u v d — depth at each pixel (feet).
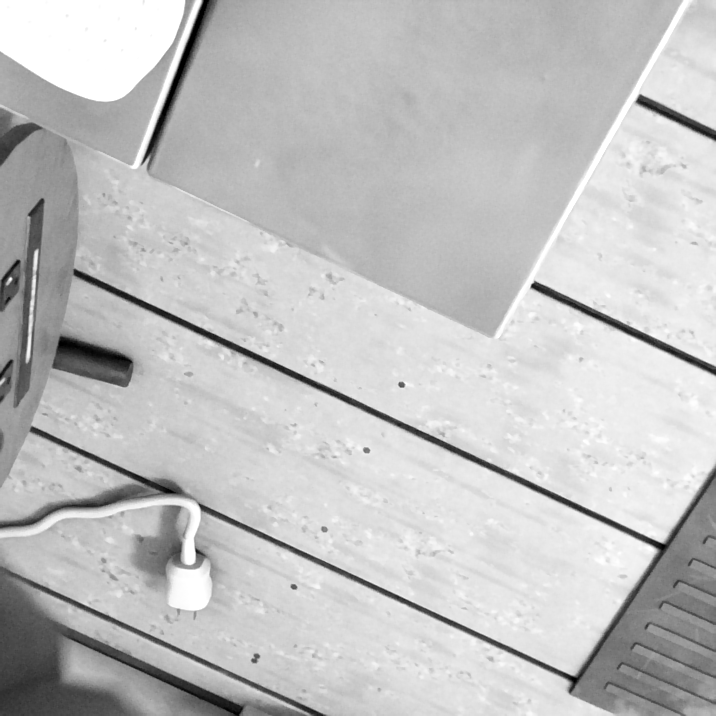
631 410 3.404
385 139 1.354
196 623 3.975
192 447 3.693
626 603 3.673
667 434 3.416
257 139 1.378
